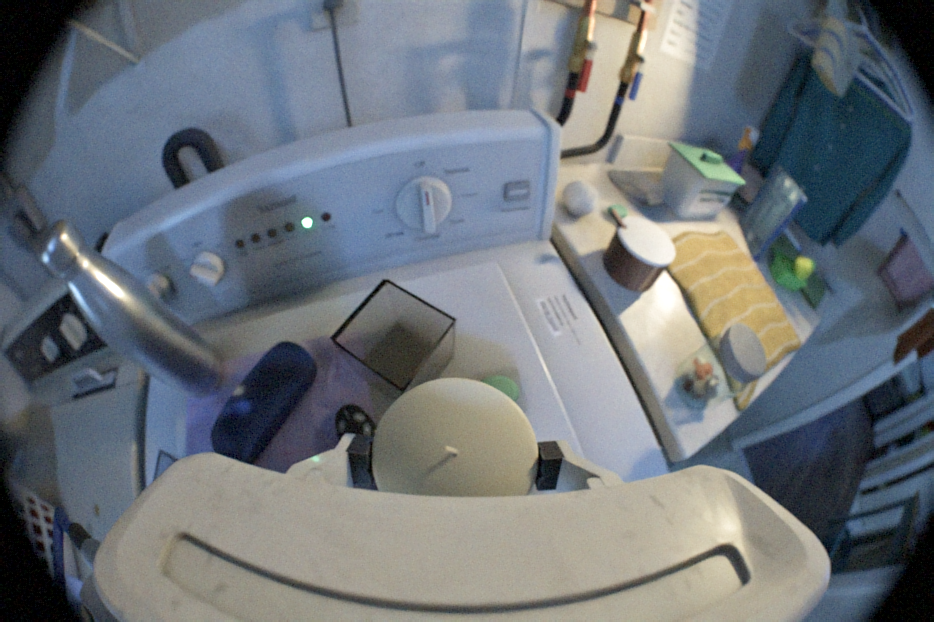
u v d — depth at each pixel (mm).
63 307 171
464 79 415
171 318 195
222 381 274
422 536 60
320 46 289
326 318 334
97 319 109
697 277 449
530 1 306
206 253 279
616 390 331
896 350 231
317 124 395
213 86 253
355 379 297
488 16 323
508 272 416
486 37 356
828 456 967
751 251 530
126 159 234
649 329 399
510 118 342
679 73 453
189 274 286
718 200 525
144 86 172
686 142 650
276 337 314
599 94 491
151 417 245
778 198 430
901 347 206
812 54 263
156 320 171
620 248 405
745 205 623
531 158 359
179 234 249
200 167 344
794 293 488
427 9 293
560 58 411
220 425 218
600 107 520
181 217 240
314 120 387
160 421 246
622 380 339
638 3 274
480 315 350
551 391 305
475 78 418
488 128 322
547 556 54
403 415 119
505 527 65
